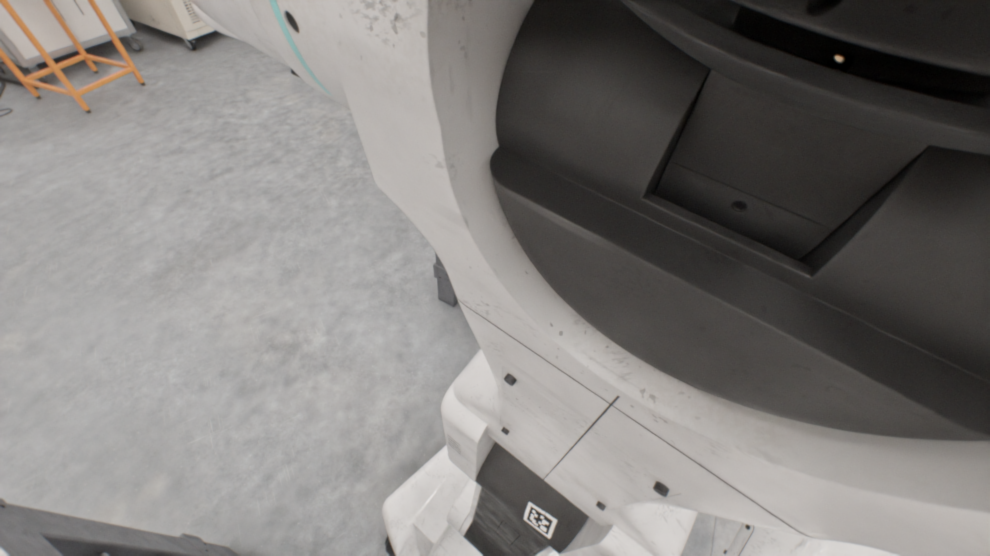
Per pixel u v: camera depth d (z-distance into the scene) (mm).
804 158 76
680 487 147
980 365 71
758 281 86
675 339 101
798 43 65
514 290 126
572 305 122
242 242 1985
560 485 292
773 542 287
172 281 1812
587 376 131
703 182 93
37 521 626
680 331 98
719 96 78
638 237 93
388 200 2248
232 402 1486
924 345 75
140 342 1615
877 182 72
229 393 1506
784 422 104
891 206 68
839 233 79
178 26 3084
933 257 67
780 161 79
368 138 112
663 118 82
